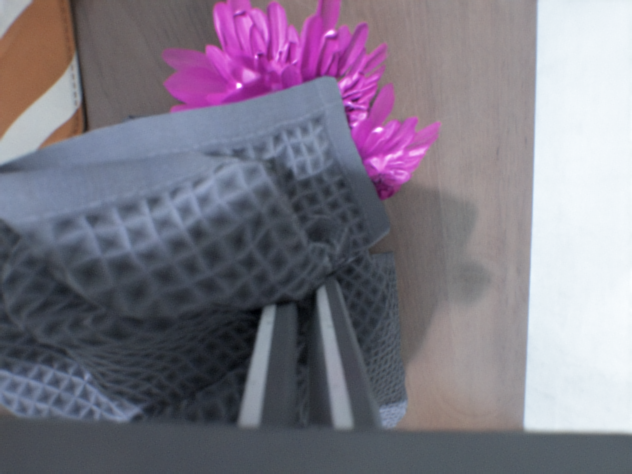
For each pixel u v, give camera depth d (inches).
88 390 4.01
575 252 11.55
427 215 8.15
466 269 9.72
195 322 2.82
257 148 2.85
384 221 3.78
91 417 4.01
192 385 3.69
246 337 3.72
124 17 4.03
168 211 2.24
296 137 3.09
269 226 2.39
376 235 3.82
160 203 2.25
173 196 2.28
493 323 11.50
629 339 10.98
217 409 3.22
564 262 12.05
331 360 2.17
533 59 9.34
